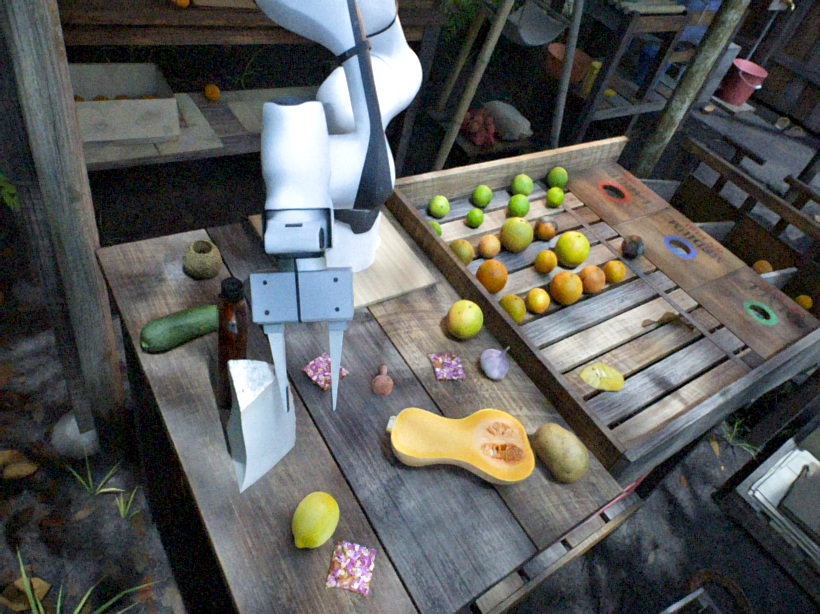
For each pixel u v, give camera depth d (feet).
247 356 3.262
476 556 2.788
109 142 7.191
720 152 14.065
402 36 3.162
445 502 2.941
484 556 2.798
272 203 2.324
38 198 3.864
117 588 4.812
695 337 4.523
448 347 3.691
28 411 5.643
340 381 3.300
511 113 10.921
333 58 12.350
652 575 6.036
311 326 3.532
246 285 3.637
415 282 3.981
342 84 2.946
